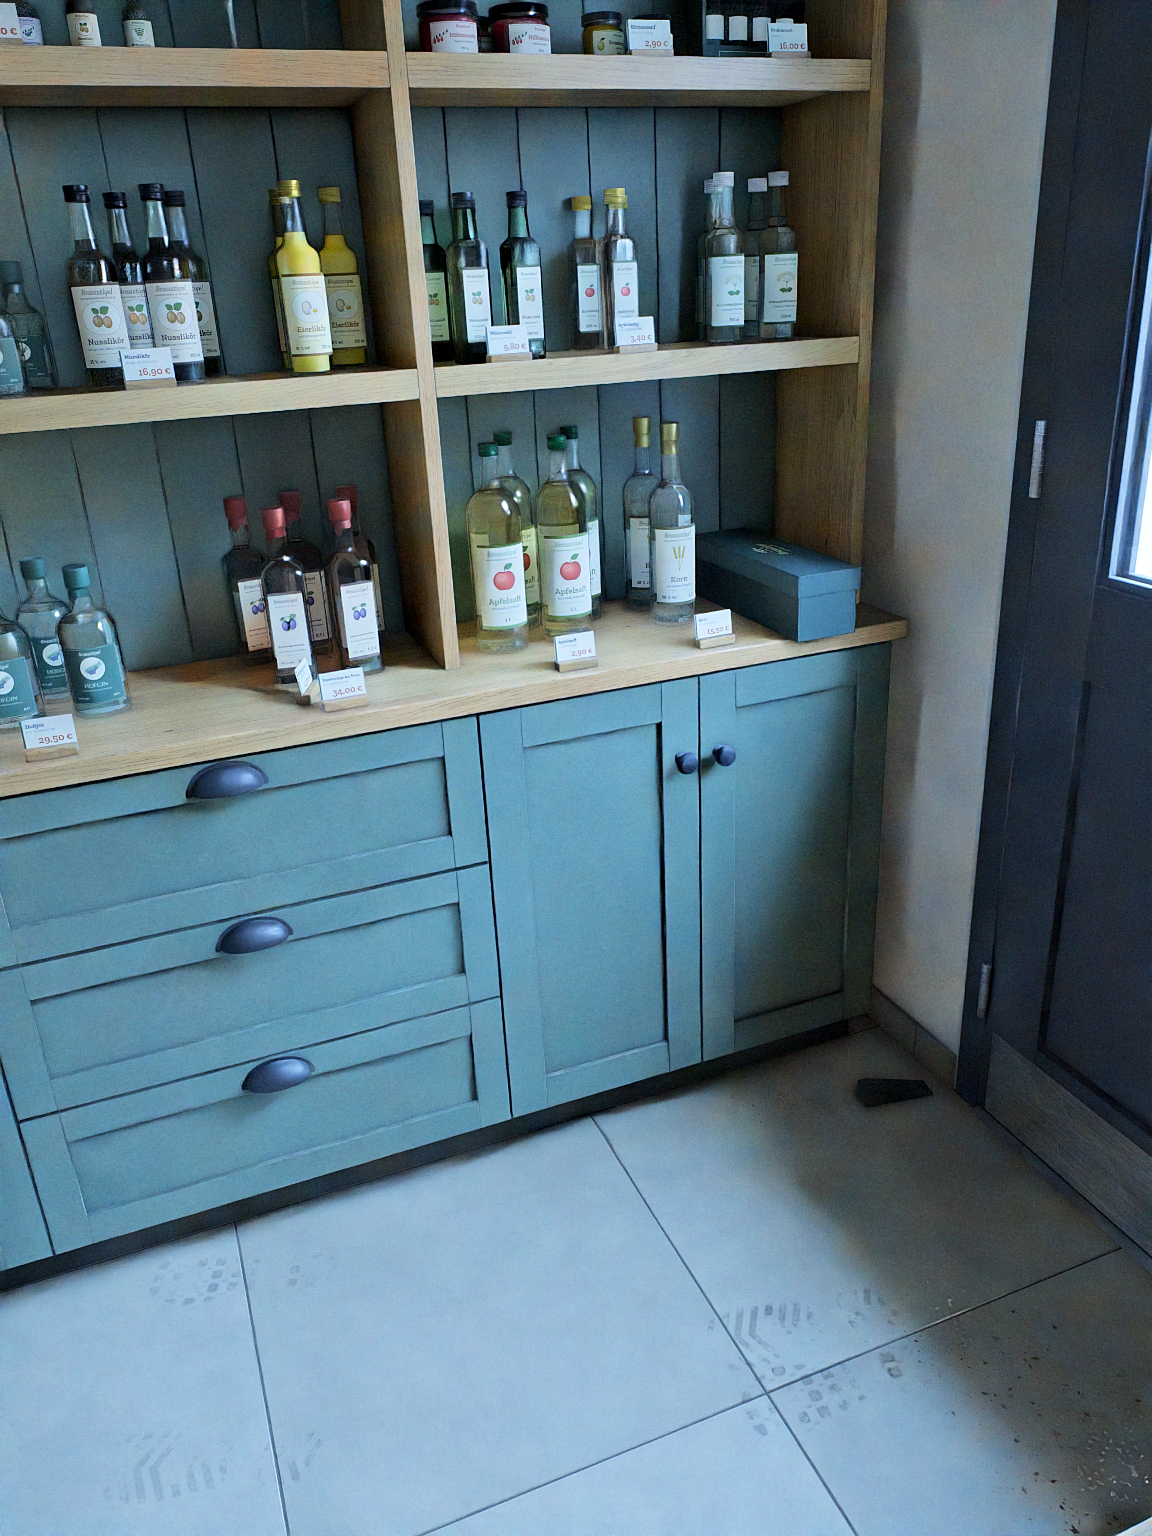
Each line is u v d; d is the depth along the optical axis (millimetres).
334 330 1634
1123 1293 1615
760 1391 1501
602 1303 1641
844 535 1881
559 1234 1764
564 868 1754
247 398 1462
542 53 1502
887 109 1729
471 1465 1425
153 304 1445
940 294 1696
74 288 1406
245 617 1690
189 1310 1665
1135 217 1364
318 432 1734
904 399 1815
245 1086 1666
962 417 1700
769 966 1974
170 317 1449
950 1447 1418
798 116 1791
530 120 1696
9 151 1479
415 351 1519
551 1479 1404
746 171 1840
